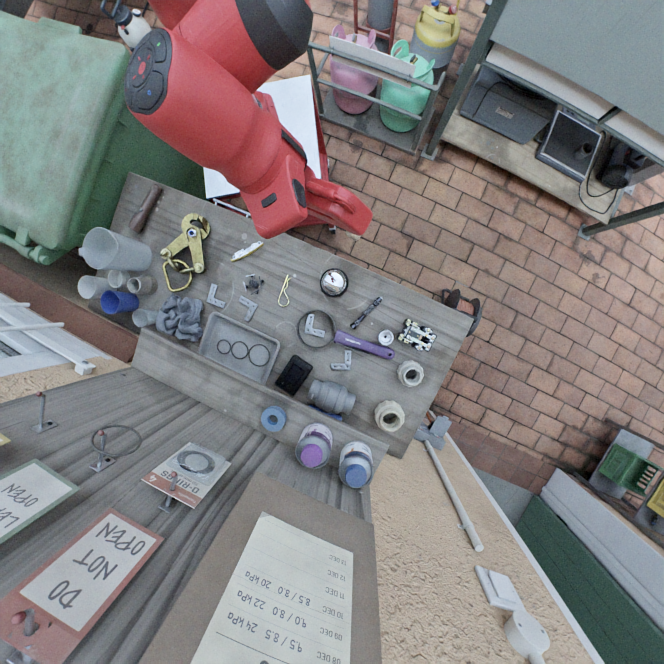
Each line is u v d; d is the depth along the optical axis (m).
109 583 0.228
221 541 0.326
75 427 0.421
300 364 0.832
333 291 0.793
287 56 0.248
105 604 0.212
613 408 1.595
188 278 0.868
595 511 1.304
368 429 0.878
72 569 0.223
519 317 1.586
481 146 1.303
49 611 0.186
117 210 0.861
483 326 1.614
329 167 1.577
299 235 1.646
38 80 0.653
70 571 0.220
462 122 1.295
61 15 1.575
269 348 0.870
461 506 0.715
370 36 1.093
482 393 1.666
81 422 0.437
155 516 0.352
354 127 1.498
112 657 0.200
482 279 1.579
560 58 0.684
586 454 1.652
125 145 0.823
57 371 0.550
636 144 0.827
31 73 0.652
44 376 0.515
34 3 1.579
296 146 0.301
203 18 0.213
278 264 0.836
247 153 0.265
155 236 0.860
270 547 0.347
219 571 0.290
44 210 0.701
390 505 0.635
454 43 1.153
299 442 0.581
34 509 0.251
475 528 0.676
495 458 1.711
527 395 1.640
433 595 0.432
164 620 0.246
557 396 1.622
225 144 0.243
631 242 1.455
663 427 1.572
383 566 0.456
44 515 0.279
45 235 0.721
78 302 0.933
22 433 0.358
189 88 0.196
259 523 0.375
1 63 0.656
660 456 1.598
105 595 0.218
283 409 0.651
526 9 0.606
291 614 0.276
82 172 0.715
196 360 0.656
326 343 0.854
